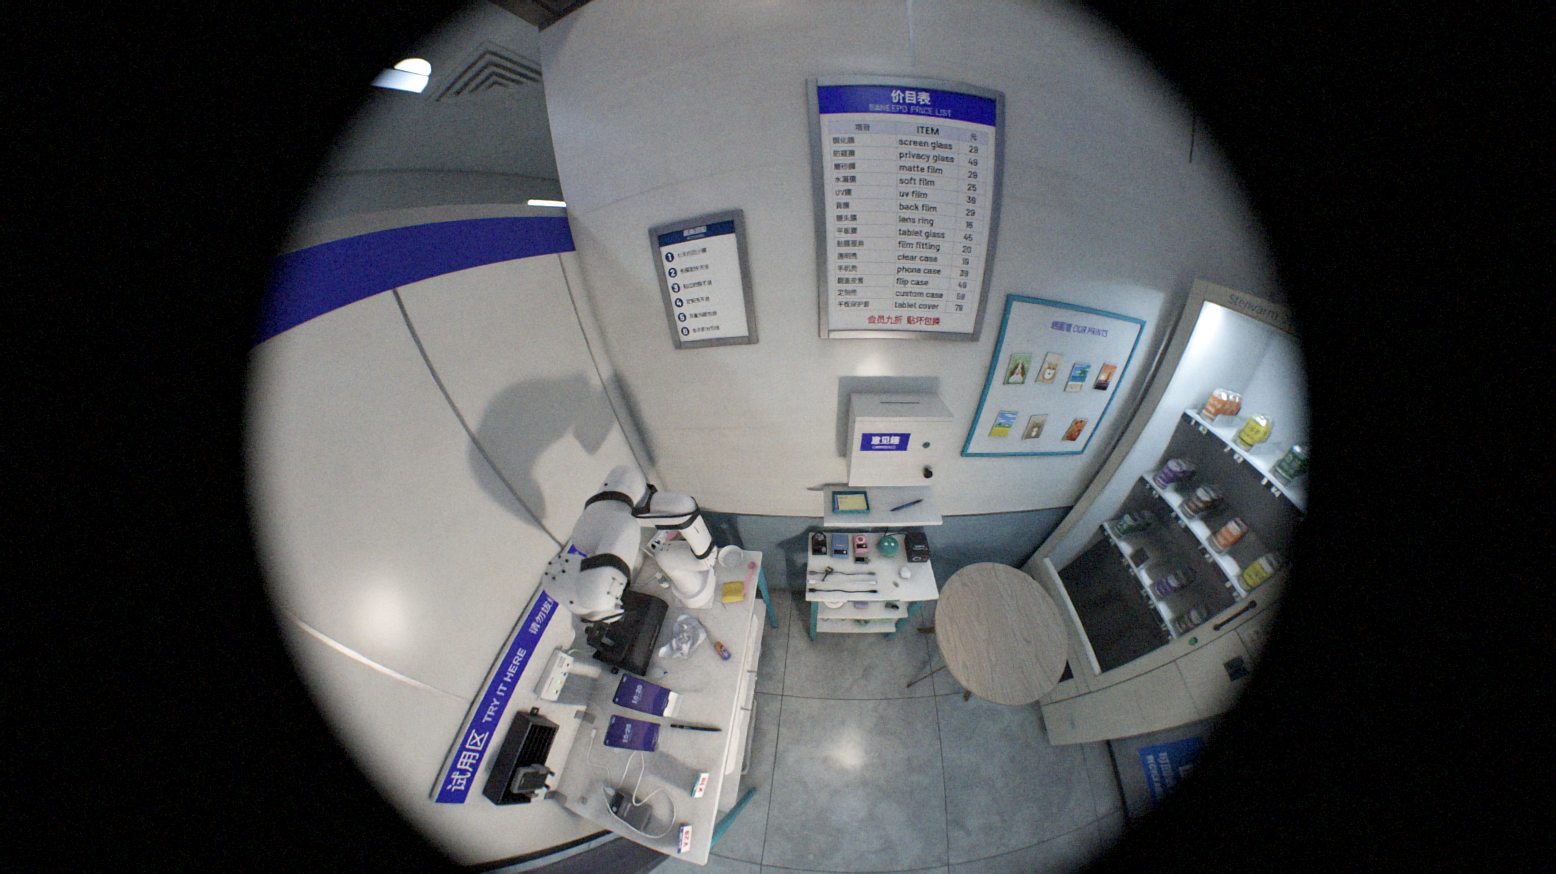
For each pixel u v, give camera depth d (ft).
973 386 2.289
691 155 1.482
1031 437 2.445
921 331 2.052
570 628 1.791
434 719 0.602
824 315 2.094
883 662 3.917
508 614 1.328
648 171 1.552
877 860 1.471
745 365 2.483
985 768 2.157
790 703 3.550
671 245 1.884
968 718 2.848
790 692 3.699
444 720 0.652
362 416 0.611
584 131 1.320
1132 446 1.953
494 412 1.397
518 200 5.607
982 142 1.145
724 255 1.910
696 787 1.223
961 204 1.445
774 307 2.143
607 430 2.584
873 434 2.253
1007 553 3.843
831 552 3.485
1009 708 2.759
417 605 0.767
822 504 3.484
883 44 0.875
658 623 2.383
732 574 2.916
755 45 0.966
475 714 0.819
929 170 1.355
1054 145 0.998
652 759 1.420
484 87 1.729
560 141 1.347
